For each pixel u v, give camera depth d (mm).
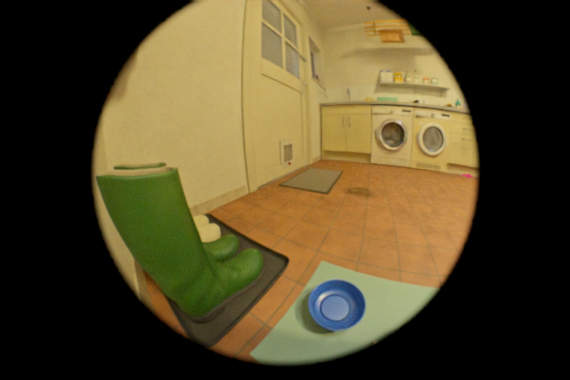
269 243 490
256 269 326
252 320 206
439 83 1159
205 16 426
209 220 620
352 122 1797
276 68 1063
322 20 1597
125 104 293
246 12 608
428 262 259
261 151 1066
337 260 384
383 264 323
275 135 1208
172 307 175
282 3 893
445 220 410
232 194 859
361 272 318
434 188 781
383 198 767
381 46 1519
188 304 151
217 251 359
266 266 376
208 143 684
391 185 961
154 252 119
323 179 1203
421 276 227
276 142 1233
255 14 702
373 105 1553
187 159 592
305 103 1610
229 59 667
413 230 430
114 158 293
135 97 322
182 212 168
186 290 154
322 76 2129
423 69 1251
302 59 1432
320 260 394
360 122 1732
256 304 250
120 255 169
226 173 813
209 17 448
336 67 2119
